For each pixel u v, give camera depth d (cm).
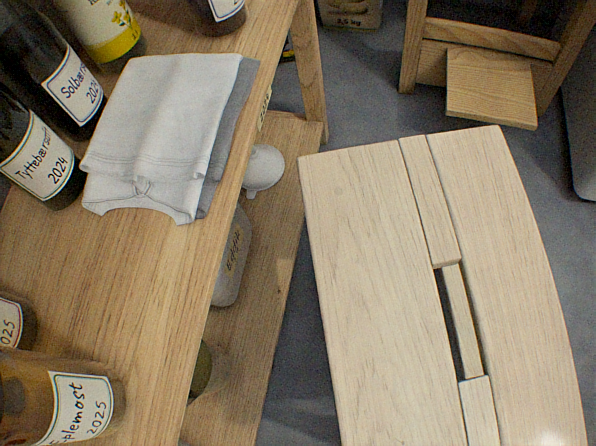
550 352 32.8
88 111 44.0
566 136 94.0
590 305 78.5
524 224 37.5
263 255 82.3
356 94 105.7
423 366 34.2
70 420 26.6
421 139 42.2
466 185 39.8
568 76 88.7
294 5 53.1
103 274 41.2
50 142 38.4
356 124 102.3
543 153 93.2
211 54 46.7
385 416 33.1
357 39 113.0
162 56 47.7
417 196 40.0
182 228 41.9
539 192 89.7
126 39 47.4
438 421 32.3
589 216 85.8
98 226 43.4
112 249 42.1
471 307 36.3
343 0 103.4
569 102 88.2
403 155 41.9
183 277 40.0
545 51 77.5
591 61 75.2
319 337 84.9
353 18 109.4
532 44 77.1
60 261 42.5
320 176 42.1
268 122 93.6
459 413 32.3
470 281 36.4
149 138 43.2
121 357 37.8
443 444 31.5
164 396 35.9
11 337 34.8
